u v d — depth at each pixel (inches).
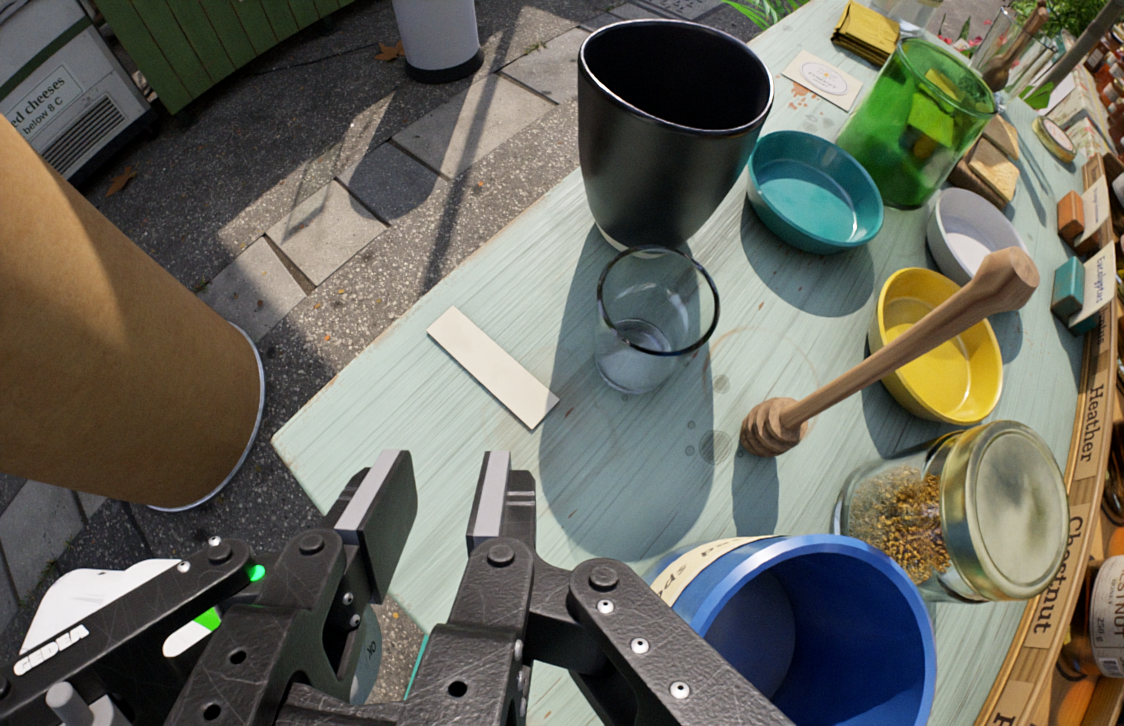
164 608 2.29
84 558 35.42
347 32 71.08
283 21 62.44
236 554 2.90
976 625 6.27
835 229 9.72
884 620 4.33
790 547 4.16
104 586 8.71
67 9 36.49
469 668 2.00
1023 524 4.16
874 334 8.18
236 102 64.05
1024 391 8.23
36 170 17.95
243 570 2.82
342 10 75.20
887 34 13.47
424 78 62.10
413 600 6.97
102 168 60.17
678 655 2.23
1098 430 6.79
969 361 8.27
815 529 7.31
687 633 2.37
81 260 21.23
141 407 27.14
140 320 26.60
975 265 9.42
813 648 5.81
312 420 8.21
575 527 7.46
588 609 2.60
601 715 2.62
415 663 33.76
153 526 37.48
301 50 69.48
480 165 55.36
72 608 7.90
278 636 2.07
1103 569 5.20
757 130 5.97
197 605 2.46
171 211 54.43
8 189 15.35
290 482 39.88
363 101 61.73
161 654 2.19
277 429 41.95
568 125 58.36
